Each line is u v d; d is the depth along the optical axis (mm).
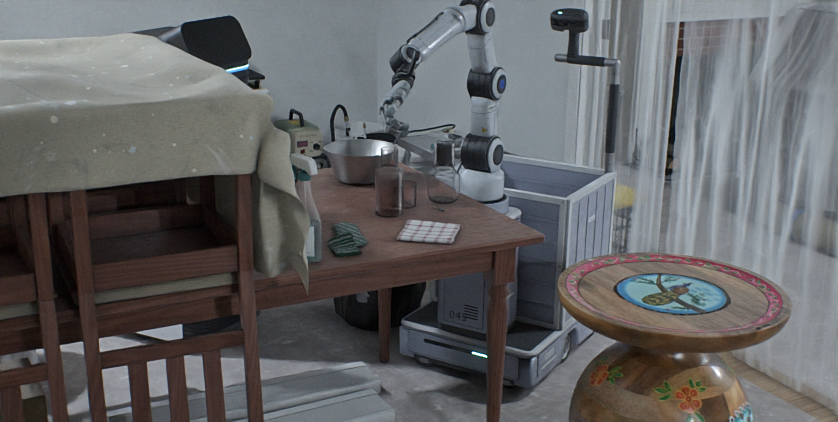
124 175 2255
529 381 3581
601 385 2873
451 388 3680
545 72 4703
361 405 3448
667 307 2771
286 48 5997
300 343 4035
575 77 4485
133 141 2244
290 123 5876
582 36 4424
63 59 3046
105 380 3708
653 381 2794
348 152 3575
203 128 2312
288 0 5922
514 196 3682
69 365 3824
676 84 6718
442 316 3702
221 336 2512
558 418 3476
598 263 3085
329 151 3510
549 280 3698
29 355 3689
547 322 3747
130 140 2240
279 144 2364
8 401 2316
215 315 2634
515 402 3583
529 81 4830
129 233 2756
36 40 3149
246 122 2344
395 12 5987
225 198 2795
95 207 2943
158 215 2776
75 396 3589
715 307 2775
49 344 2330
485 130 3497
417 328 3765
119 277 2383
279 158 2354
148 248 2659
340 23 6109
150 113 2242
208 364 2515
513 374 3594
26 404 3003
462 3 3332
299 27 5998
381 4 6139
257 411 2581
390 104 2906
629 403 2790
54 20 5368
